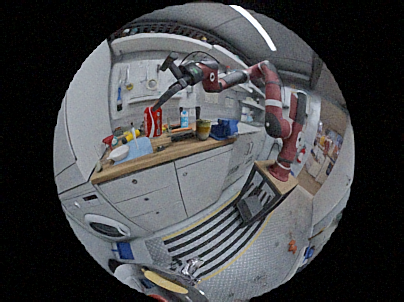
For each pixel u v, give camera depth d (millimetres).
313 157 1302
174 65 184
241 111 1396
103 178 181
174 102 725
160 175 372
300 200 787
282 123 319
